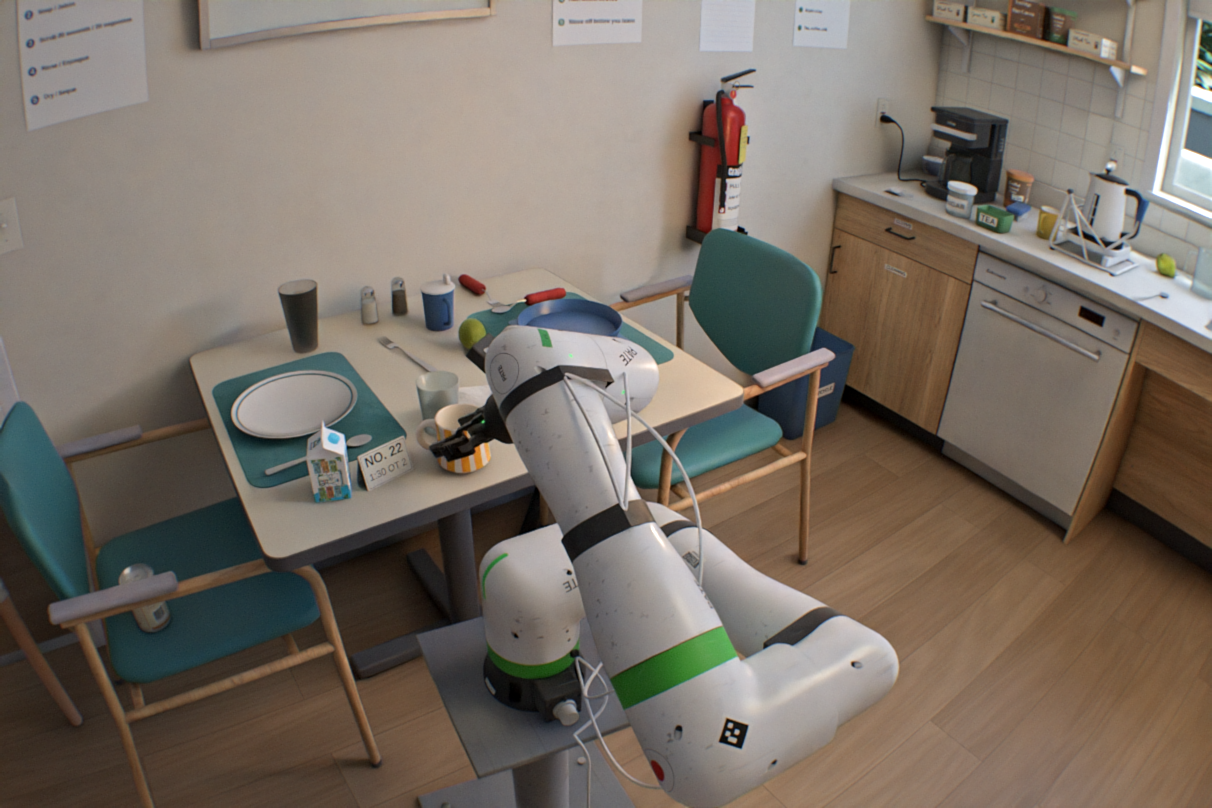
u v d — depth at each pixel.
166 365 1.647
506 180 1.977
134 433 1.488
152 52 1.326
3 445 1.112
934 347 2.574
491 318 1.818
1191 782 1.432
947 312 2.489
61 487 1.324
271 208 1.650
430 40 1.685
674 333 2.571
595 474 0.792
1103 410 2.067
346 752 1.623
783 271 1.940
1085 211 2.100
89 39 1.225
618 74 2.019
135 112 1.362
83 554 1.322
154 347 1.612
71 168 1.325
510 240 2.066
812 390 1.889
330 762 1.594
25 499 1.084
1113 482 2.391
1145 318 1.847
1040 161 2.560
